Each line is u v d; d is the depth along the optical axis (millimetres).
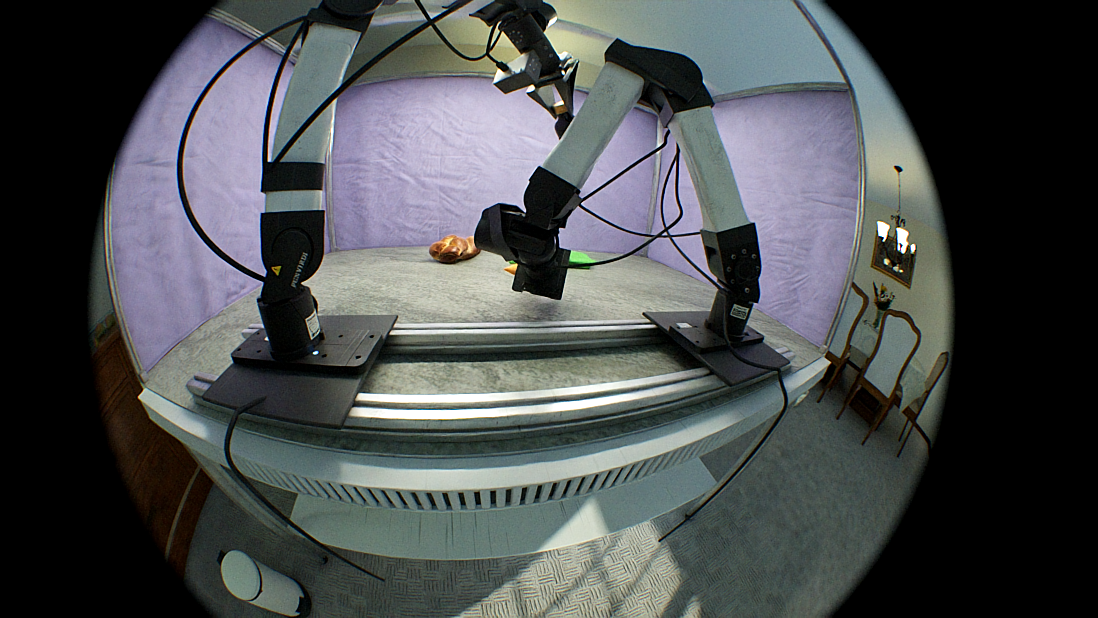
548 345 329
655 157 980
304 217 163
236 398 131
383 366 273
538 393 214
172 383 120
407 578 489
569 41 1212
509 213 342
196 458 158
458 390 252
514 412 192
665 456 197
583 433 209
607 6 733
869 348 735
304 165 146
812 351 349
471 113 806
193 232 218
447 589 484
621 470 190
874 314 1155
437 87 732
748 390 254
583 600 465
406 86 701
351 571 444
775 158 429
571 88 354
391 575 483
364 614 312
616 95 234
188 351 188
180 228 177
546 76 312
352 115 702
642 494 655
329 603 293
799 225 409
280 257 152
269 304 166
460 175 909
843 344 984
